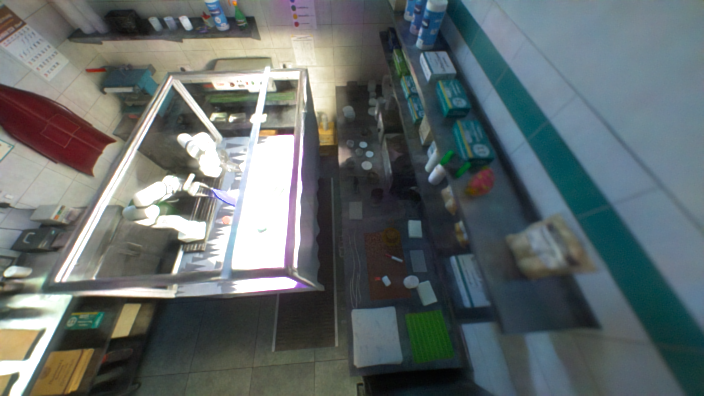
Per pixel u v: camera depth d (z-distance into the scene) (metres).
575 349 0.644
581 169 0.602
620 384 0.540
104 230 1.583
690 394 0.429
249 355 1.947
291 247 0.928
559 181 0.665
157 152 2.482
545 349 0.742
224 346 1.978
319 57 2.241
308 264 1.182
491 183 0.745
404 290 1.453
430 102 1.049
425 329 1.324
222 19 1.754
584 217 0.601
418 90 1.117
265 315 2.102
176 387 1.835
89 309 1.664
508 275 0.659
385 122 1.913
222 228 1.688
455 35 1.190
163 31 1.798
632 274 0.507
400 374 1.328
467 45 1.087
